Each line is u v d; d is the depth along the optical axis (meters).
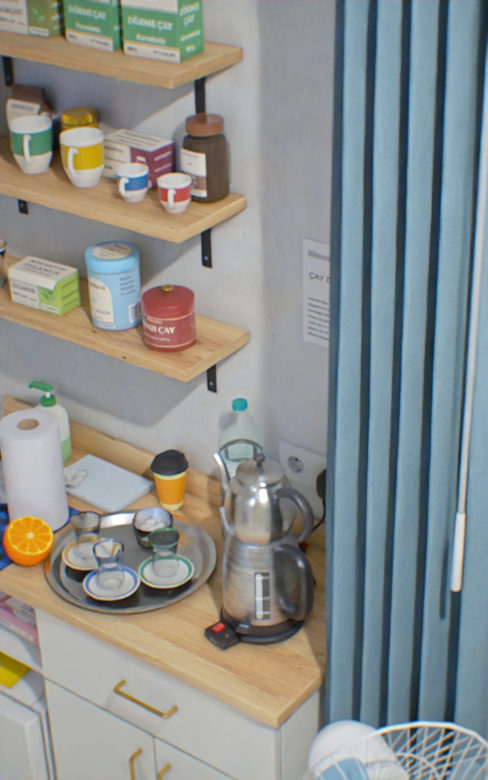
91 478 2.998
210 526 2.859
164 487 2.874
